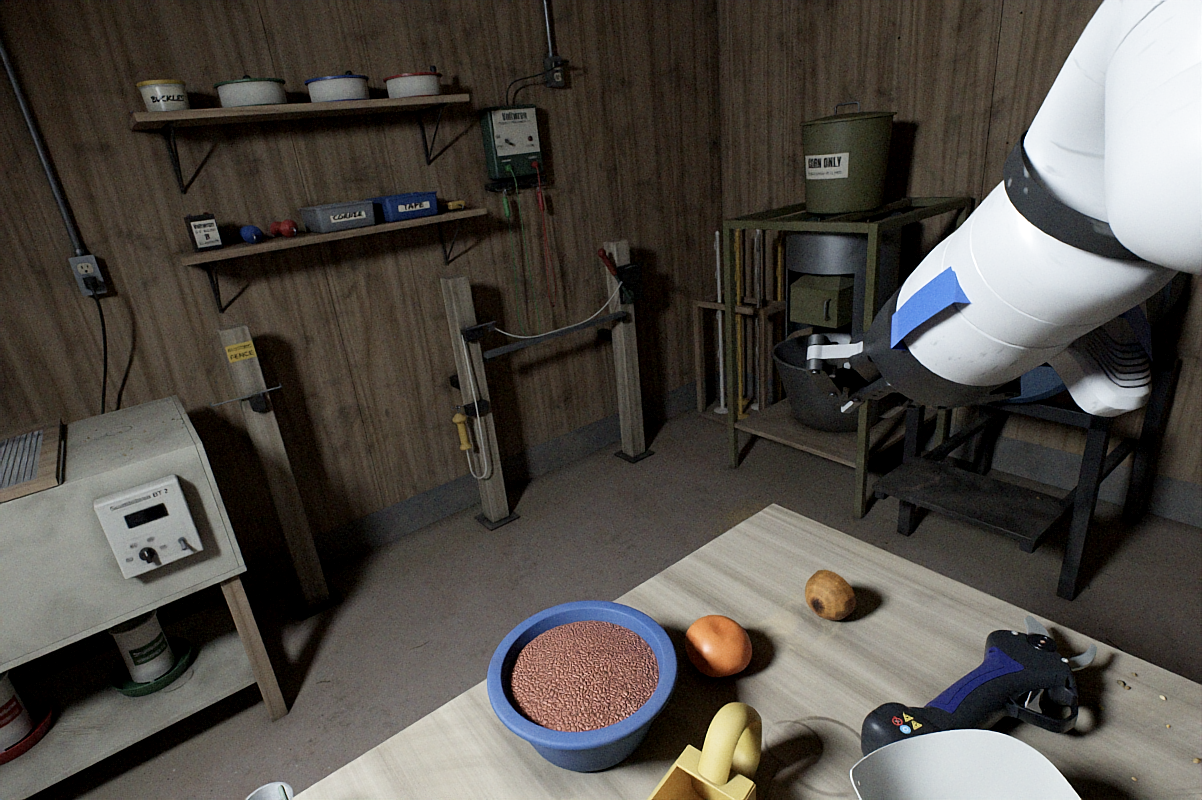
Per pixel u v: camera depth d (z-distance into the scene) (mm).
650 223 3018
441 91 2113
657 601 806
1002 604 736
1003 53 2149
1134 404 301
